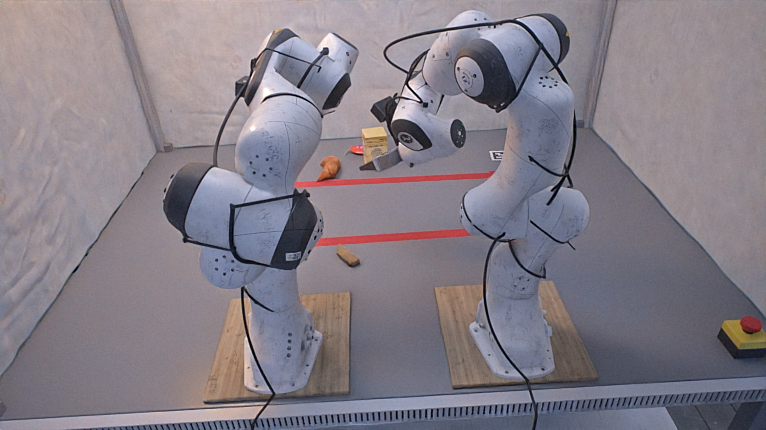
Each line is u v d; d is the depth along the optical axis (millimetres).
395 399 1121
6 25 1304
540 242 1051
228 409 1120
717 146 1402
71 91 1577
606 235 1563
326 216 1718
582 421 1681
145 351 1264
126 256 1585
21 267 1309
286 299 1129
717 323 1255
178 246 1616
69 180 1535
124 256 1586
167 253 1589
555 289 1362
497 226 1032
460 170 1932
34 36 1415
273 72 861
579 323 1275
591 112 2144
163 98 2082
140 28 1931
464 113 2164
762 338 1142
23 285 1314
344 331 1273
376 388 1144
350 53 1048
